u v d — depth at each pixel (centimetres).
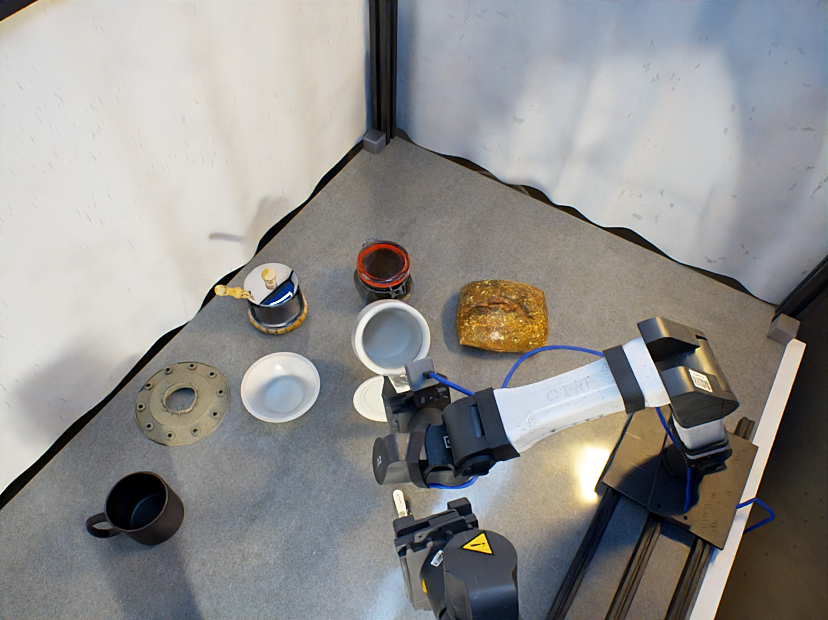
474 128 133.3
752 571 173.2
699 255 123.5
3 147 71.4
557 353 114.5
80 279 90.8
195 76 89.2
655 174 117.8
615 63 104.8
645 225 127.7
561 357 114.1
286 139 116.7
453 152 141.0
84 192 83.6
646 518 98.6
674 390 61.3
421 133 140.2
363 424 106.0
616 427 106.9
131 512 96.1
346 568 93.5
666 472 99.0
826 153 97.3
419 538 57.1
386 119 136.7
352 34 120.2
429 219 131.3
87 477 99.9
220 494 99.0
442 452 73.6
